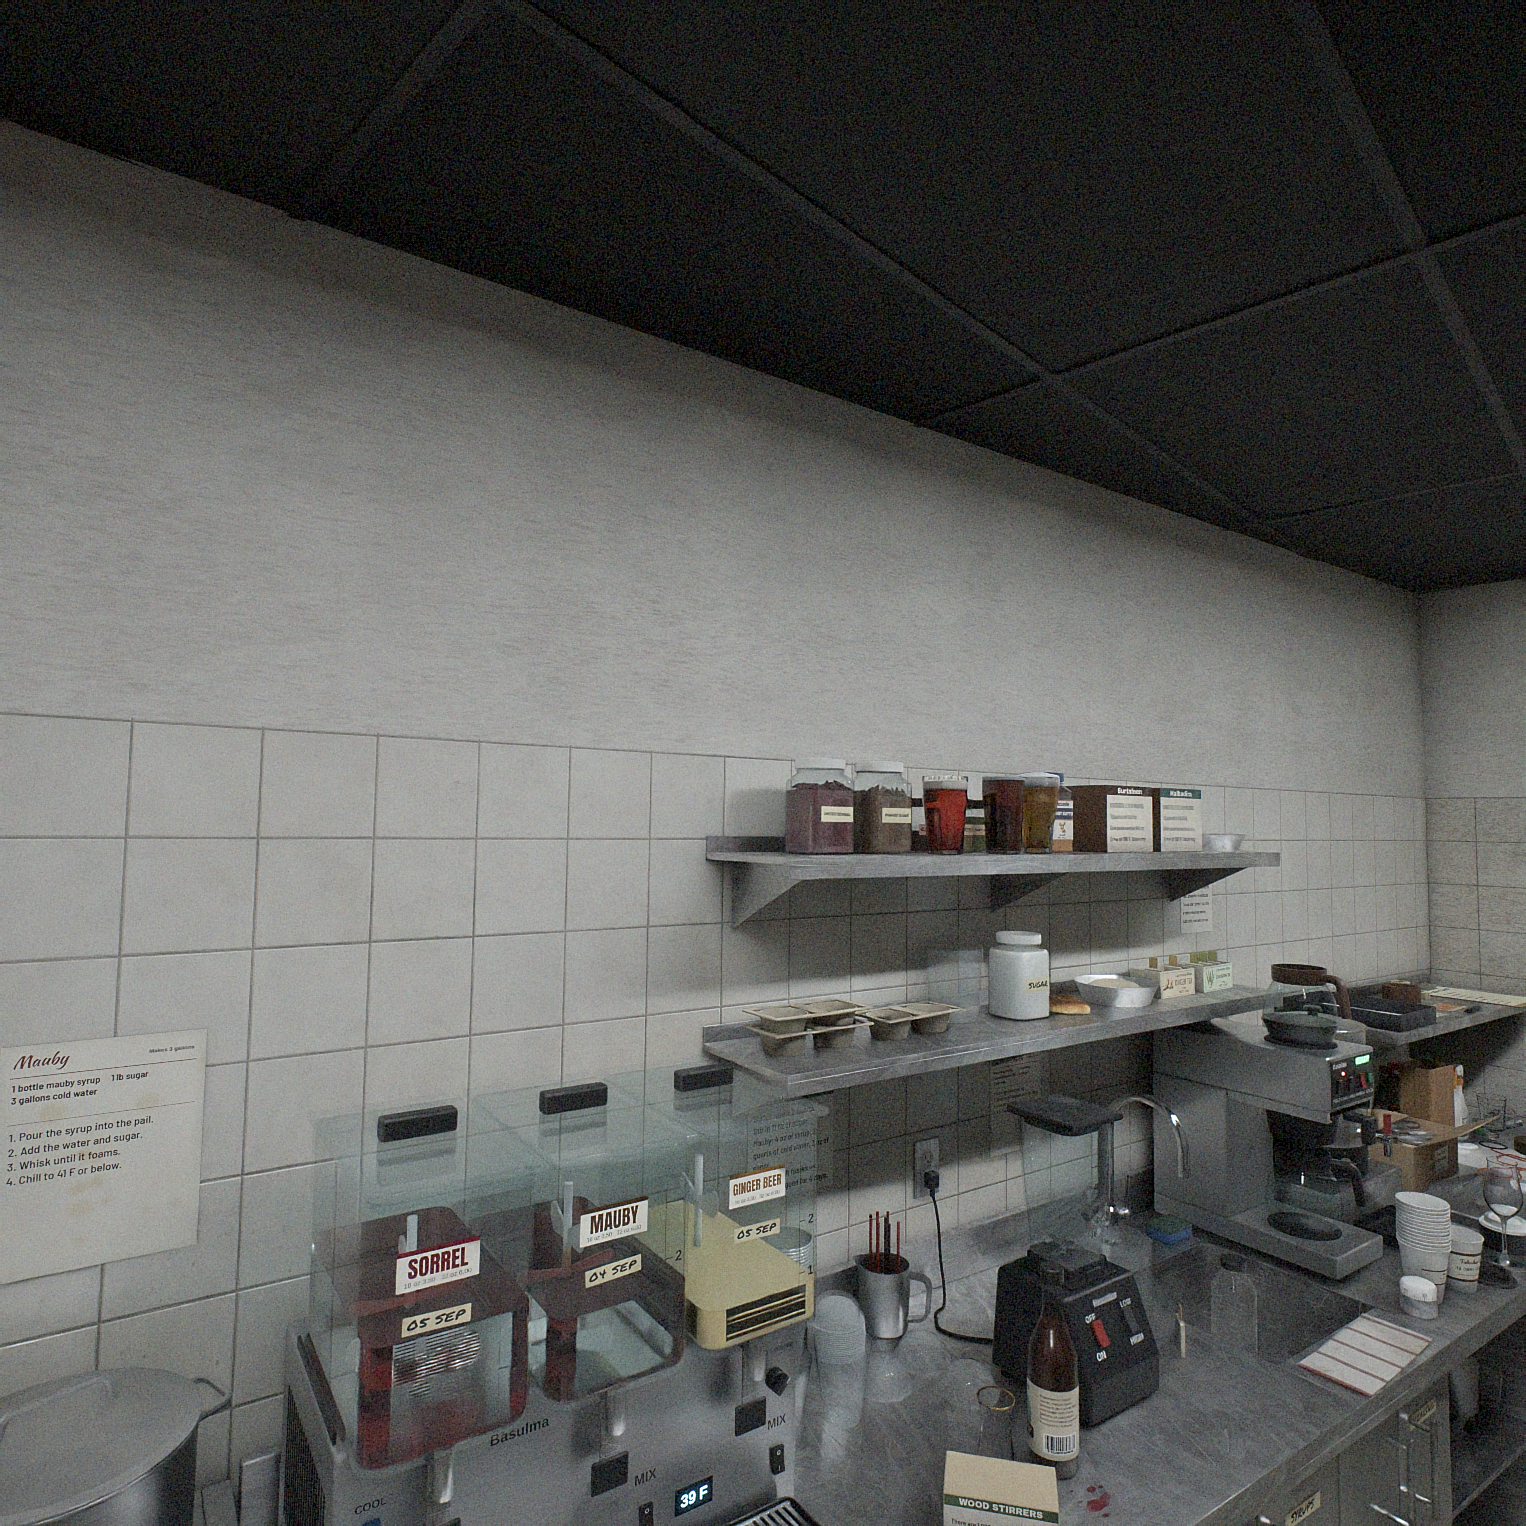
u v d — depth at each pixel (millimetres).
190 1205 1258
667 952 1677
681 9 1026
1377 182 1276
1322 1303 2003
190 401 1299
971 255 1460
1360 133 1187
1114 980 2181
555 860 1567
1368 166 1246
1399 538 2839
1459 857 3362
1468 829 3344
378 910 1408
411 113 1181
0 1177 1149
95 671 1226
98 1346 1198
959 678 2121
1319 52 1064
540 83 1130
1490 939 3276
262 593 1339
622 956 1628
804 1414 1546
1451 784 3393
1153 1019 2041
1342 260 1460
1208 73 1103
